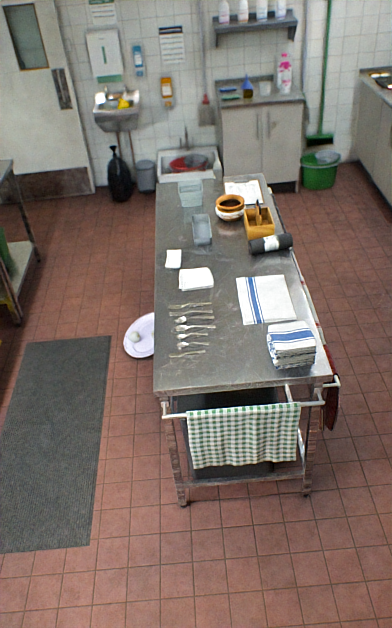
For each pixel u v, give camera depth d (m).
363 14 4.576
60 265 4.378
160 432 2.976
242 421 2.064
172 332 2.267
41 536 2.547
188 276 2.559
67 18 4.479
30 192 5.274
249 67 4.807
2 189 5.228
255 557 2.393
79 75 4.775
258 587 2.292
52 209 5.158
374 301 3.708
